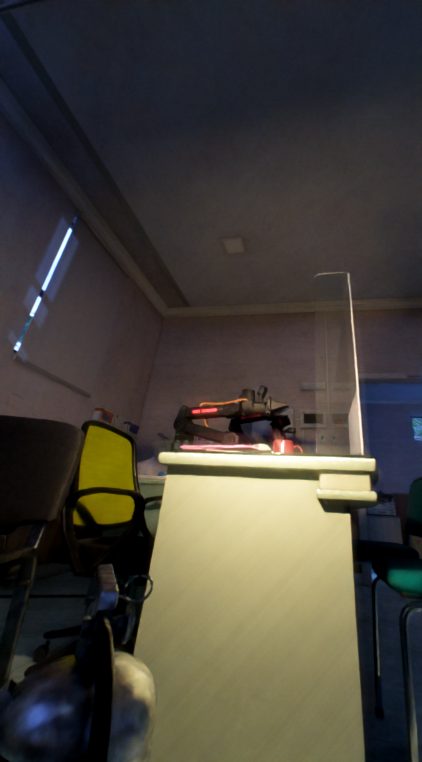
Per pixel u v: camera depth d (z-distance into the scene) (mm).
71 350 2888
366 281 3464
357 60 1795
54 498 820
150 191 2608
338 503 883
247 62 1828
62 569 2776
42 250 2625
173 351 4431
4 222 2314
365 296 3701
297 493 911
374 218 2725
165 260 3337
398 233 2855
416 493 1778
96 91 2001
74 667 373
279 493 918
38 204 2598
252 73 1871
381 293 3635
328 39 1725
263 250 3136
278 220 2801
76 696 335
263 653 766
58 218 2795
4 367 2290
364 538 3098
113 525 1554
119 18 1701
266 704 727
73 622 1689
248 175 2437
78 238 2999
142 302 4142
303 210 2694
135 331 3971
